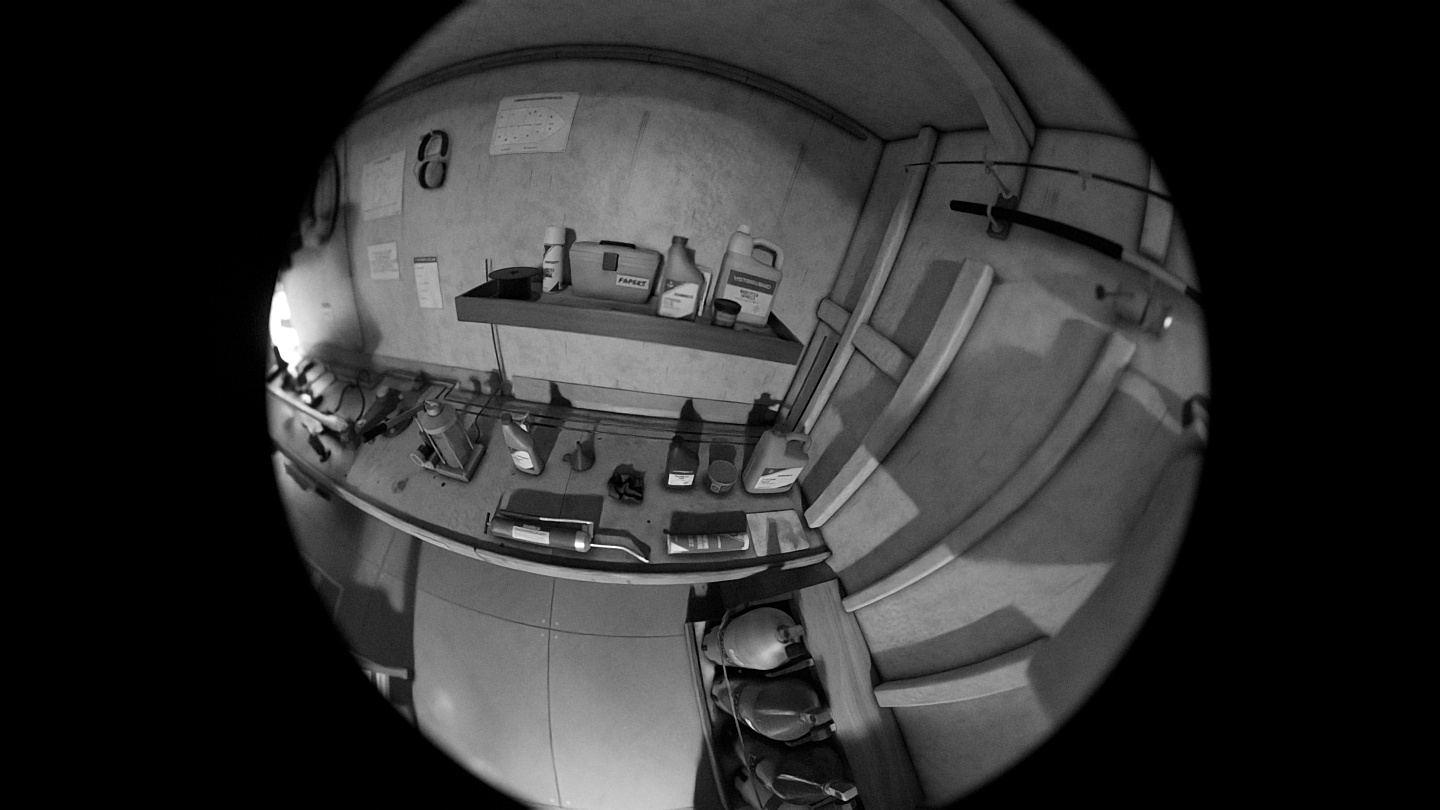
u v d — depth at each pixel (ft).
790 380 3.795
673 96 1.489
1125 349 0.338
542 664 1.517
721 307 2.053
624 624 2.481
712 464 2.866
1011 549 0.844
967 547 1.063
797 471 2.843
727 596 3.256
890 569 1.683
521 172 1.516
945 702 0.560
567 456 2.521
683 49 1.121
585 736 0.906
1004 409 1.121
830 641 1.585
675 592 3.144
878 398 2.245
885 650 1.353
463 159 1.122
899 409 1.813
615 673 1.834
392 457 1.265
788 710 0.899
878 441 1.974
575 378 3.031
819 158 2.096
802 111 1.747
